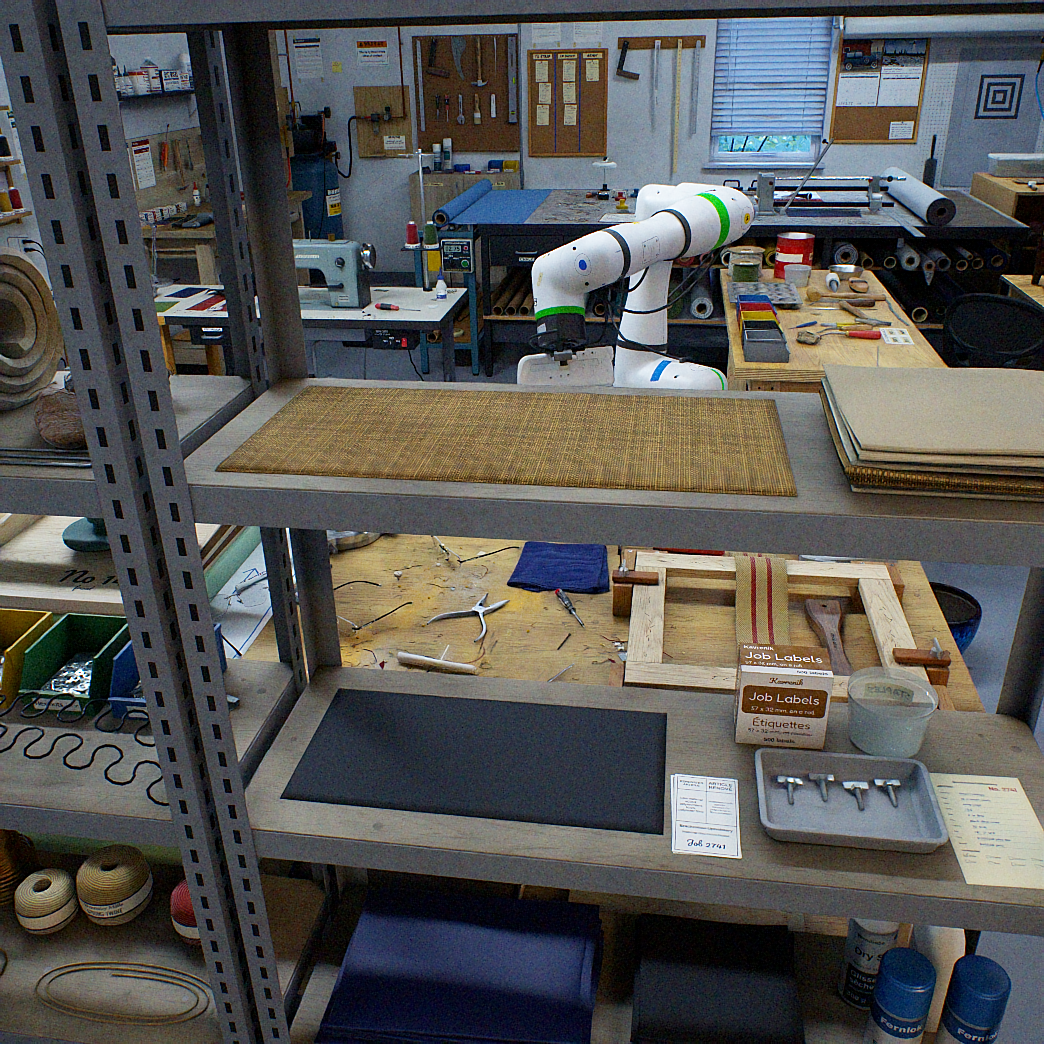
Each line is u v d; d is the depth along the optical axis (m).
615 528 0.894
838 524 0.859
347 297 4.255
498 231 5.462
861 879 1.048
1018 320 4.076
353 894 1.606
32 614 1.444
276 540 1.316
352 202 7.954
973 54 6.809
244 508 0.945
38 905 1.509
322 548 1.351
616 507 0.885
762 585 1.749
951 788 1.171
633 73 7.177
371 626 1.734
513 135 7.518
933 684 1.493
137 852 1.577
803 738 1.239
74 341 0.892
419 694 1.364
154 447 0.928
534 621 1.744
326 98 7.632
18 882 1.601
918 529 0.850
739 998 1.355
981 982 1.155
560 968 1.390
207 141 1.132
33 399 1.181
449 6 0.727
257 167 1.137
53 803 1.180
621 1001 1.416
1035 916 1.015
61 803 1.179
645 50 7.146
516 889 1.935
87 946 1.521
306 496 0.929
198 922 1.216
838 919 1.941
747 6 0.698
